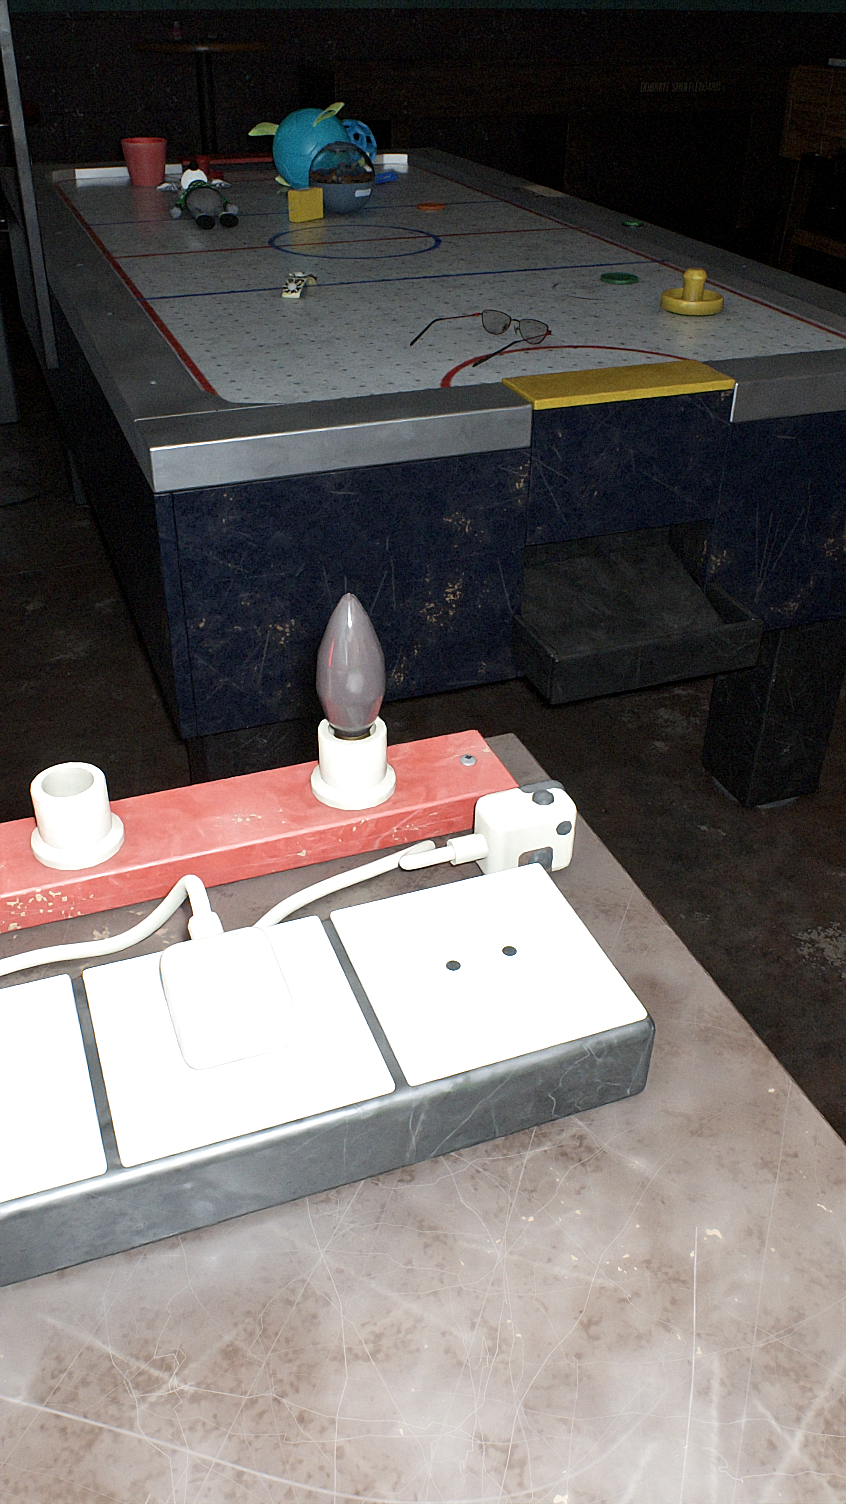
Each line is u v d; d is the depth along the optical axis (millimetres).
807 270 5715
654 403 1415
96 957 466
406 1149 378
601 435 1412
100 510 1904
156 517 1272
